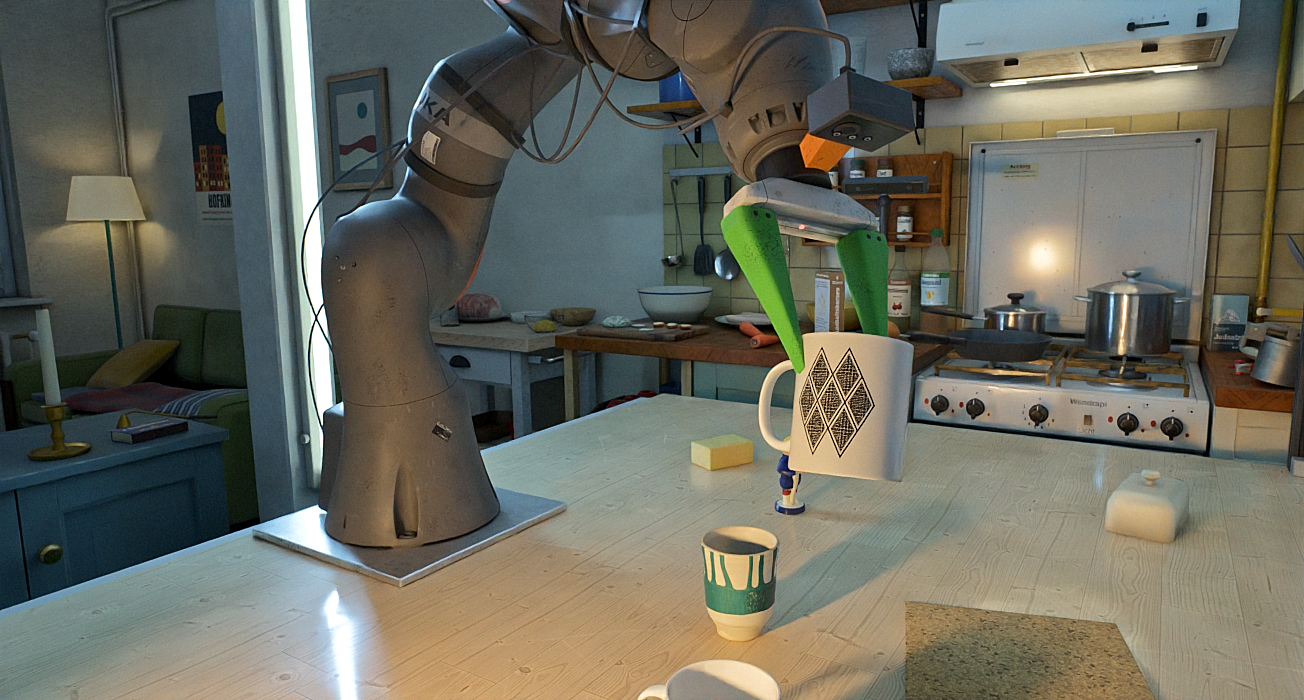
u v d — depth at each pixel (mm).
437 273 1048
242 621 864
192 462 1551
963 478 1325
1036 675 737
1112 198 2121
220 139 4251
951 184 2348
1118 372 1808
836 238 662
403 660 785
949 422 1875
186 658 790
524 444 1567
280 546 1070
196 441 1543
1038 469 1366
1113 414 1696
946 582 942
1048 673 740
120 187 4477
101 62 4674
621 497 1256
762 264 584
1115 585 926
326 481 1164
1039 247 2228
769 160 646
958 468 1379
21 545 1325
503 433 3006
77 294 4646
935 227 2385
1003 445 1516
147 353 4121
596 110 759
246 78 1454
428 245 1037
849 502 1220
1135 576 948
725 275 2762
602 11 778
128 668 772
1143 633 817
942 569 978
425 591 935
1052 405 1758
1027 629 821
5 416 4000
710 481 1330
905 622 848
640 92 2873
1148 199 2079
